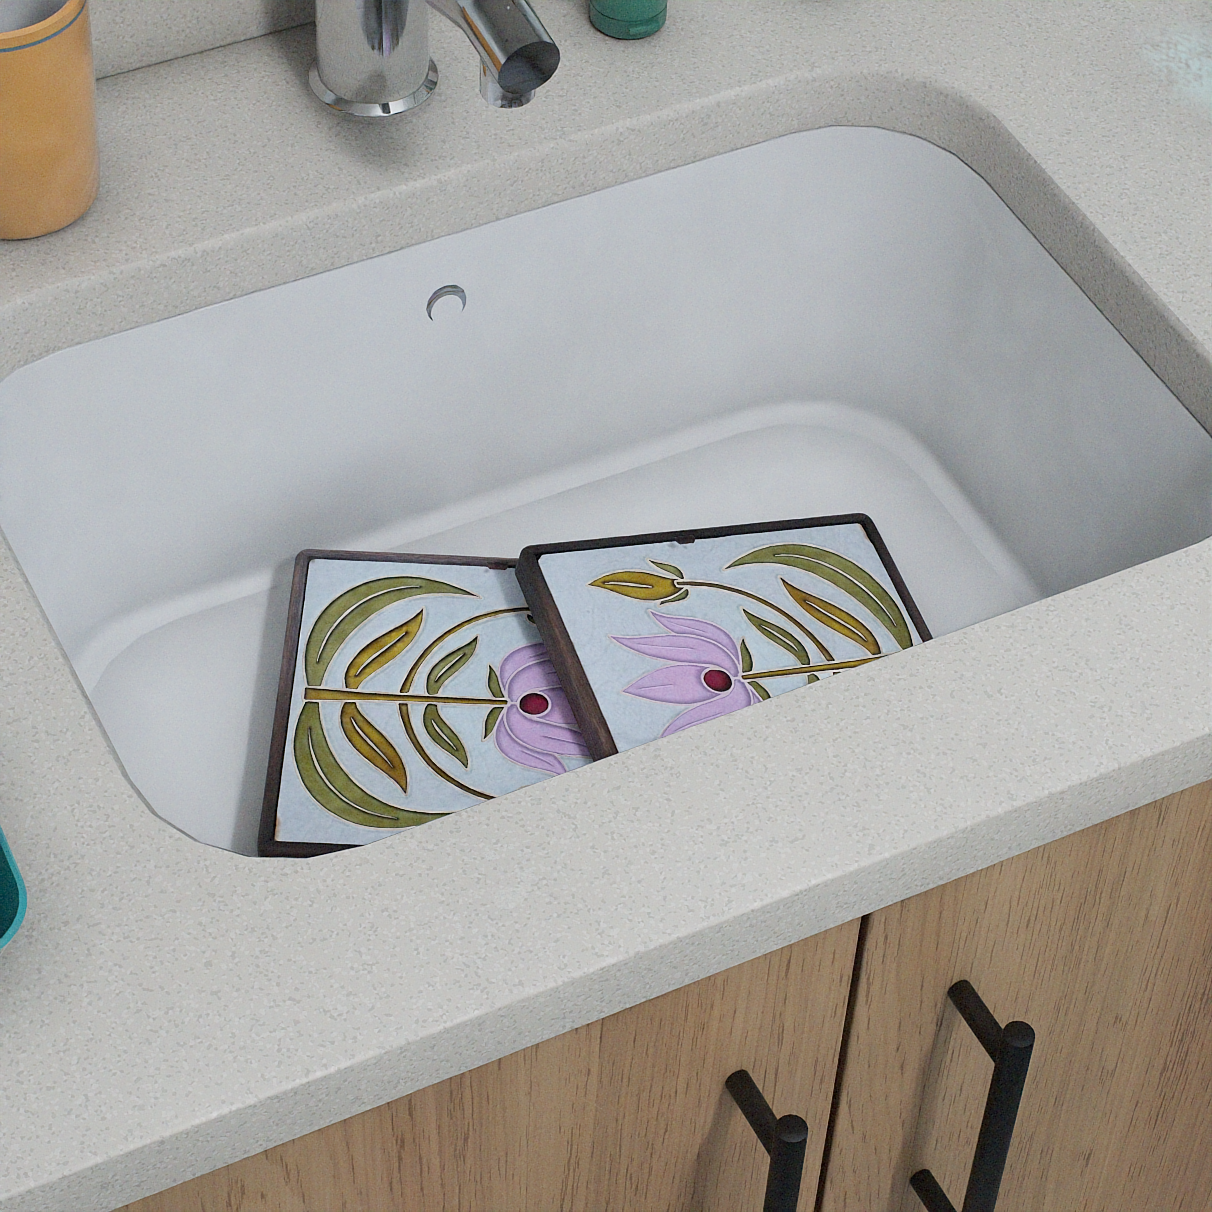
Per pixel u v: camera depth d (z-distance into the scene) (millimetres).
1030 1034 1124
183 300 1232
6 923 977
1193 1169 1377
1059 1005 1209
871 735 1063
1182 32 1334
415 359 1305
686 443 1396
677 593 1282
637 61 1307
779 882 1019
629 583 1279
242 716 1281
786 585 1301
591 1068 1079
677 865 1023
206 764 1263
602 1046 1073
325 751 1237
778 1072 1143
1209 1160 1378
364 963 992
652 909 1010
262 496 1310
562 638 1251
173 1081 959
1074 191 1260
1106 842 1137
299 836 1208
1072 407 1290
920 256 1356
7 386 1212
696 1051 1105
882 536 1363
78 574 1282
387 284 1275
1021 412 1324
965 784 1050
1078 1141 1302
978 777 1052
